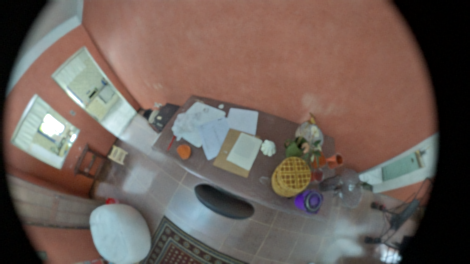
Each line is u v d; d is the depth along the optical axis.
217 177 0.600
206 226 1.028
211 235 0.960
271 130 0.704
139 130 2.020
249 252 0.783
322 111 0.513
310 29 0.230
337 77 0.309
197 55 0.628
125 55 0.845
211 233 0.974
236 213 0.437
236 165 0.617
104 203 1.042
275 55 0.428
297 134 0.599
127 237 0.621
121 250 0.506
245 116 0.794
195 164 0.659
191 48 0.590
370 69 0.149
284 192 0.420
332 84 0.354
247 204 0.578
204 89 0.909
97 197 1.262
